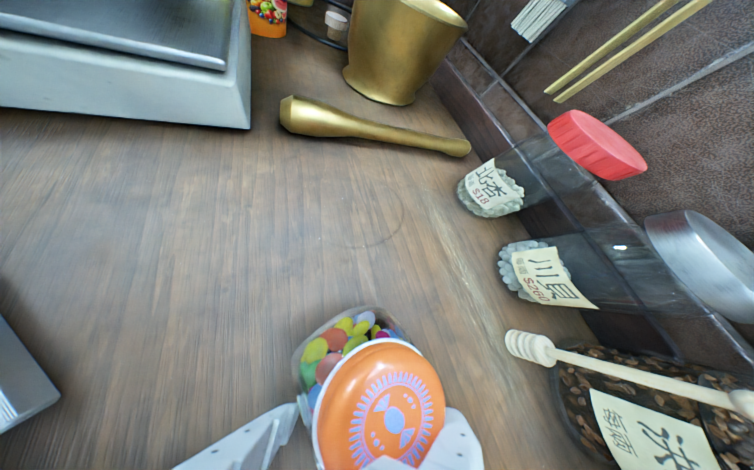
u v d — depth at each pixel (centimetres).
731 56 13.4
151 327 9.4
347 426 5.9
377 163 20.8
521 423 13.0
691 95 14.7
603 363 11.2
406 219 18.3
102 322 8.9
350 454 5.6
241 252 12.2
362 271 14.4
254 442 5.9
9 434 6.9
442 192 22.2
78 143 12.1
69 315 8.7
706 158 14.4
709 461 8.9
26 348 7.9
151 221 11.4
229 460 5.2
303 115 16.2
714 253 9.0
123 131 13.4
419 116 29.3
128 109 12.5
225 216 13.0
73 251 9.7
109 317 9.1
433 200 21.0
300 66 24.8
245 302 11.1
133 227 11.0
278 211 14.4
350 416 6.0
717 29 13.7
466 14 31.1
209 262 11.4
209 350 9.7
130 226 11.0
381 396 6.5
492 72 28.4
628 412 11.3
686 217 10.5
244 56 16.8
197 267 11.1
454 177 24.5
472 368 13.6
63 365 8.0
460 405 12.3
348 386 6.4
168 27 11.3
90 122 12.9
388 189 19.4
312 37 29.4
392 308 13.8
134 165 12.6
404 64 21.9
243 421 8.9
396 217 18.0
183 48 10.9
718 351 14.6
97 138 12.6
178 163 13.6
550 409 14.1
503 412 12.9
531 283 15.6
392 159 22.0
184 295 10.3
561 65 21.3
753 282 8.8
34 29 8.7
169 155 13.7
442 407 7.0
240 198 13.9
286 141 18.0
